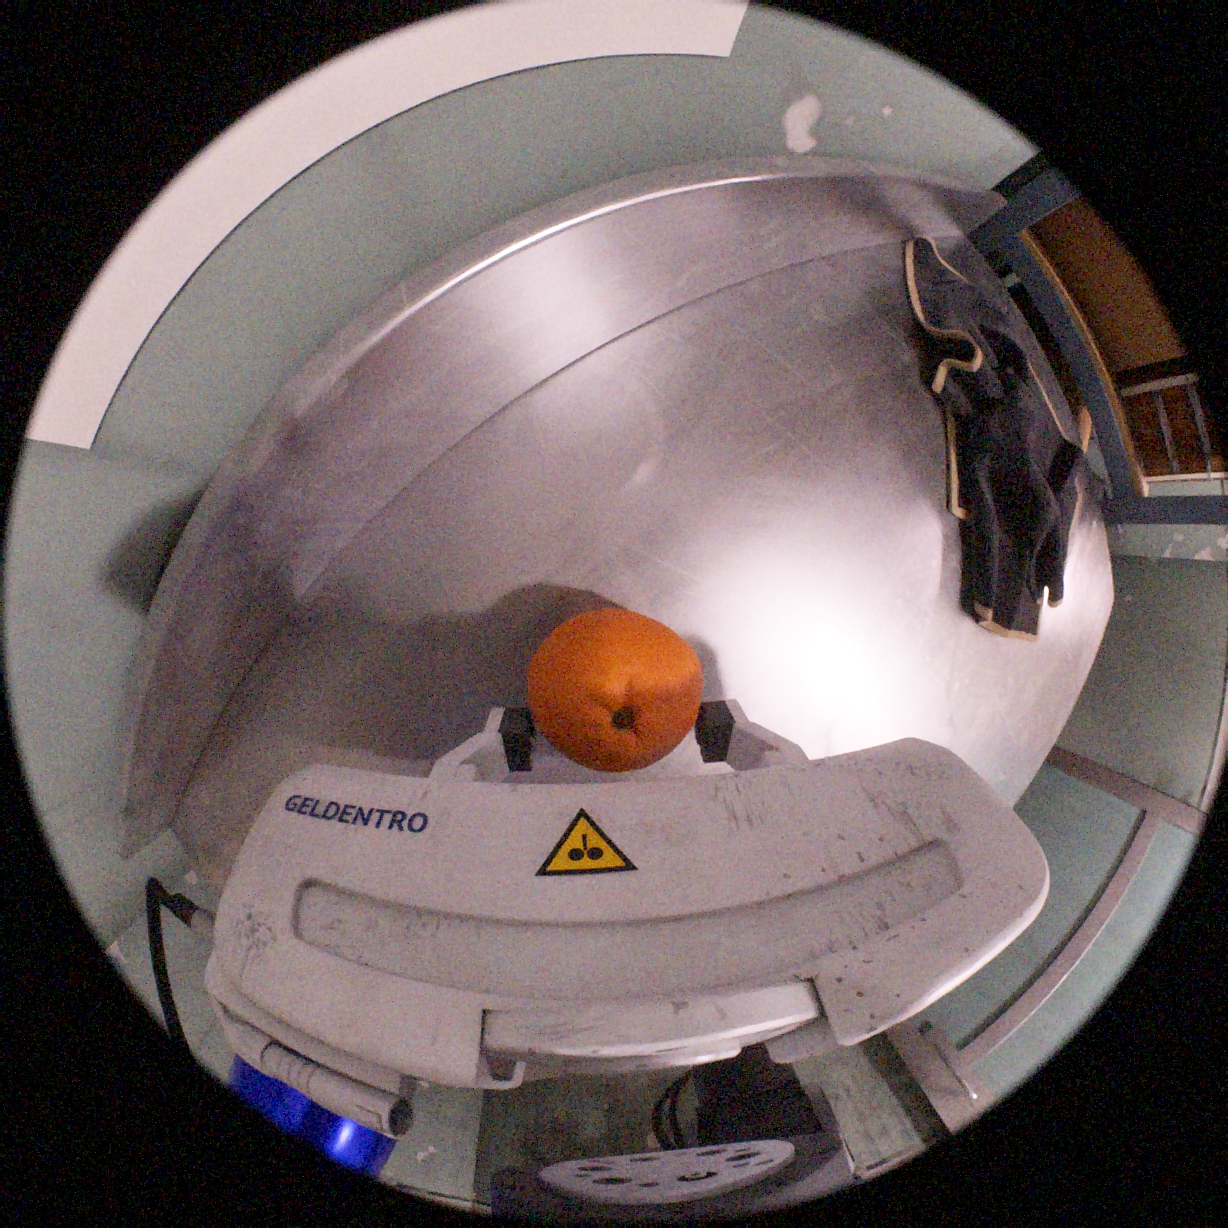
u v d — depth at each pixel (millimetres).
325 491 99
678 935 52
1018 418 122
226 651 109
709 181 64
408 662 149
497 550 148
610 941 51
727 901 56
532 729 136
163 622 63
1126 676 483
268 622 128
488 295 75
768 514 155
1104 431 154
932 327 140
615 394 145
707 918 55
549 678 113
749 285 143
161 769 96
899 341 152
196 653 88
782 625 160
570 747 114
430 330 74
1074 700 202
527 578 150
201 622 82
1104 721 506
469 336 87
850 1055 377
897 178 65
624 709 107
